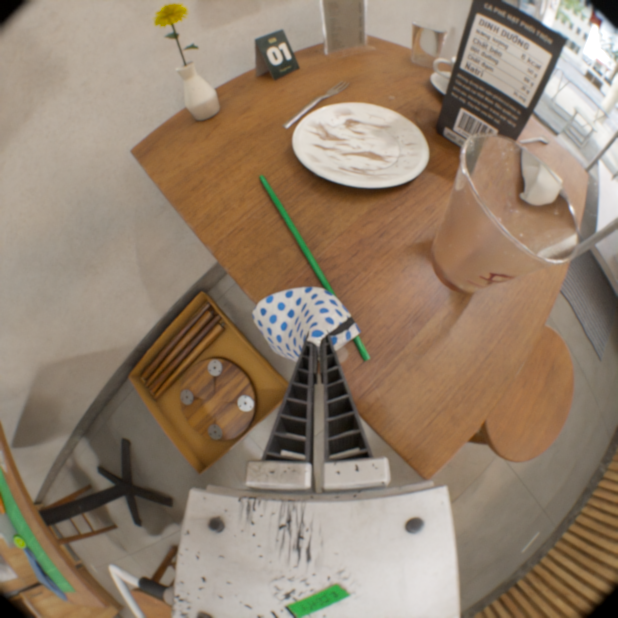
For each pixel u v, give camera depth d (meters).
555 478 0.609
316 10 0.306
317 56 0.332
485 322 0.202
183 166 0.282
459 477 0.717
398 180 0.223
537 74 0.089
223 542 0.059
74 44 0.100
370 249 0.228
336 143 0.255
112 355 0.767
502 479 0.678
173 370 0.899
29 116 0.136
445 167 0.243
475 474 0.708
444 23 0.454
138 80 0.258
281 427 0.113
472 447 0.739
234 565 0.052
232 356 0.908
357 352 0.209
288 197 0.250
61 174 0.276
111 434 0.883
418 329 0.208
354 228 0.234
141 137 0.364
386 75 0.299
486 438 0.377
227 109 0.305
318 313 0.176
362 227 0.234
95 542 0.719
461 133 0.226
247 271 0.235
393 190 0.240
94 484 0.824
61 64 0.113
